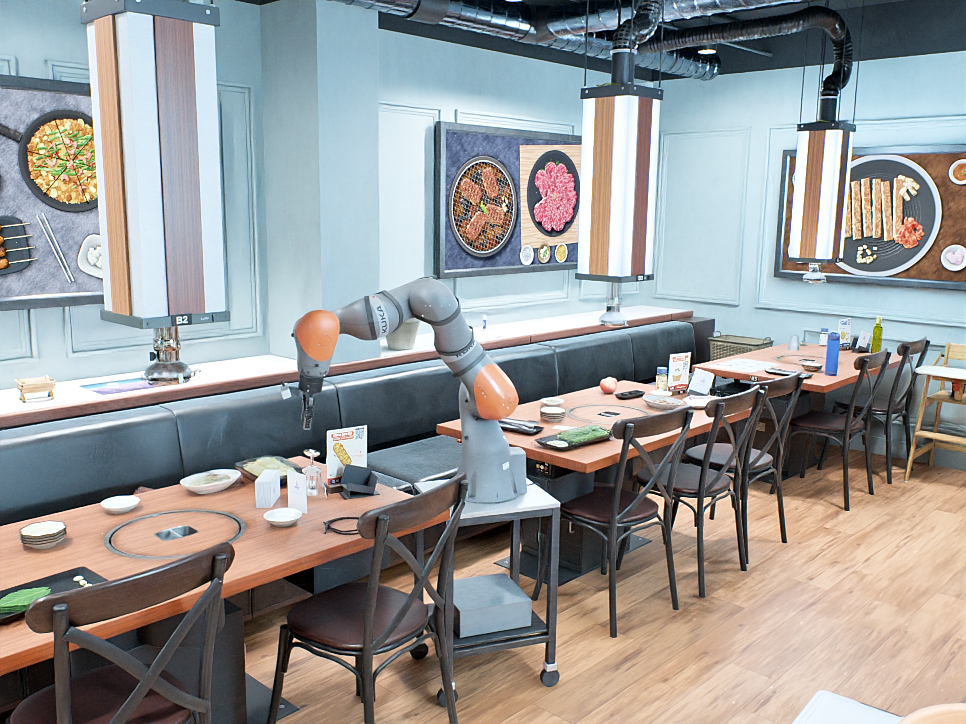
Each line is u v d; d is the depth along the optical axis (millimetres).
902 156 5819
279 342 4769
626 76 3833
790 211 6388
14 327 3872
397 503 2401
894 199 5886
